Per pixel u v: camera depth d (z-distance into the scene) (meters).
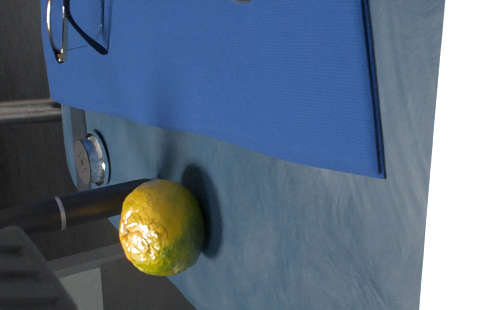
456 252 0.339
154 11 0.583
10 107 0.863
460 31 0.313
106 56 0.678
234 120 0.511
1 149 4.699
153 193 0.562
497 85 0.303
